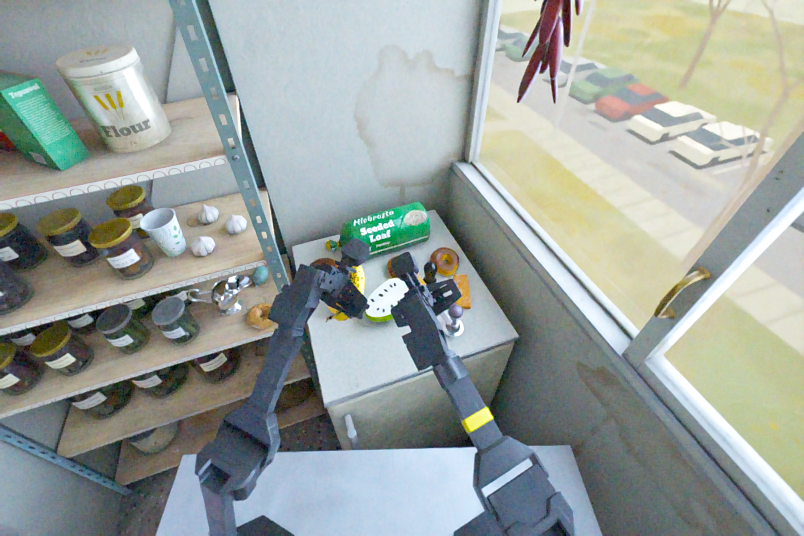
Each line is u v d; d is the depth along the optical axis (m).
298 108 1.032
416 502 0.857
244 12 0.848
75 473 1.285
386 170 1.265
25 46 0.768
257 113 1.005
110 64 0.647
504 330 1.025
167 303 1.057
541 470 0.528
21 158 0.746
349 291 0.766
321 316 1.090
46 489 1.159
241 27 0.865
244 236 0.986
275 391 0.618
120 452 1.510
